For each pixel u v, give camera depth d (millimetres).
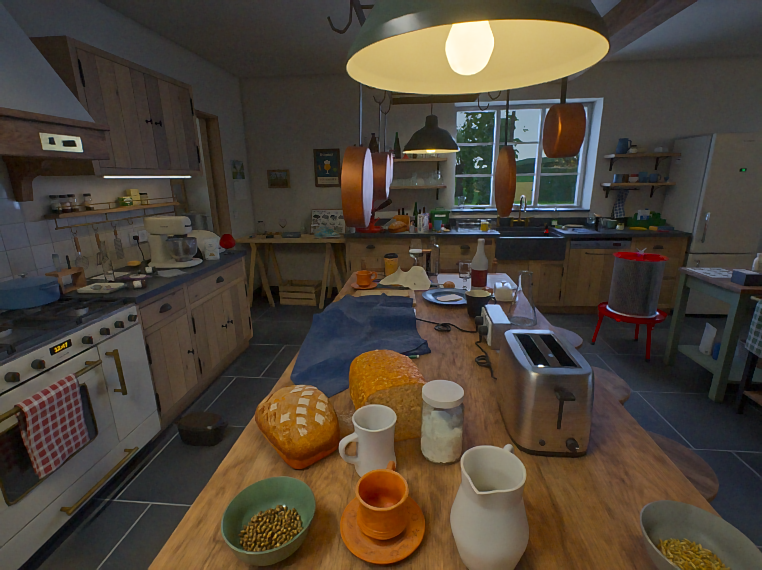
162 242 2694
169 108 2713
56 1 2212
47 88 1680
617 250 3969
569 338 2080
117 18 2658
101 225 2529
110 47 2600
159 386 2255
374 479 666
